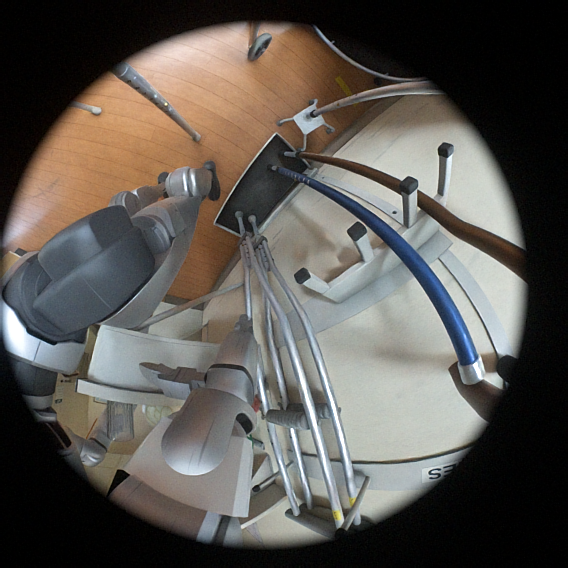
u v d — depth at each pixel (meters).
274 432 0.179
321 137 0.349
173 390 0.080
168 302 1.077
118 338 0.172
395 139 0.137
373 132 0.196
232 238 0.783
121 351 0.164
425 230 0.100
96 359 0.117
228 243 0.808
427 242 0.119
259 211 0.627
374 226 0.127
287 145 0.368
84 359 0.715
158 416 0.153
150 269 0.092
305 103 0.218
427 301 0.115
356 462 0.077
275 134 0.314
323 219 0.353
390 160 0.170
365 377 0.164
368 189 0.236
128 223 0.067
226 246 0.824
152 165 0.327
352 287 0.199
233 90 0.161
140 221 0.108
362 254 0.131
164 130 0.226
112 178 0.271
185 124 0.174
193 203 0.220
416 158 0.106
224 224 0.653
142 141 0.220
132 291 0.072
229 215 0.616
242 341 0.122
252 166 0.434
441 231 0.096
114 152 0.186
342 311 0.242
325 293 0.195
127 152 0.222
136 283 0.076
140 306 0.083
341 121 0.265
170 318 1.011
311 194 0.425
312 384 0.242
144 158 0.285
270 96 0.197
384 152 0.180
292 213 0.494
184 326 1.063
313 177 0.432
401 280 0.157
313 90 0.159
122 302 0.064
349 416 0.148
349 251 0.267
